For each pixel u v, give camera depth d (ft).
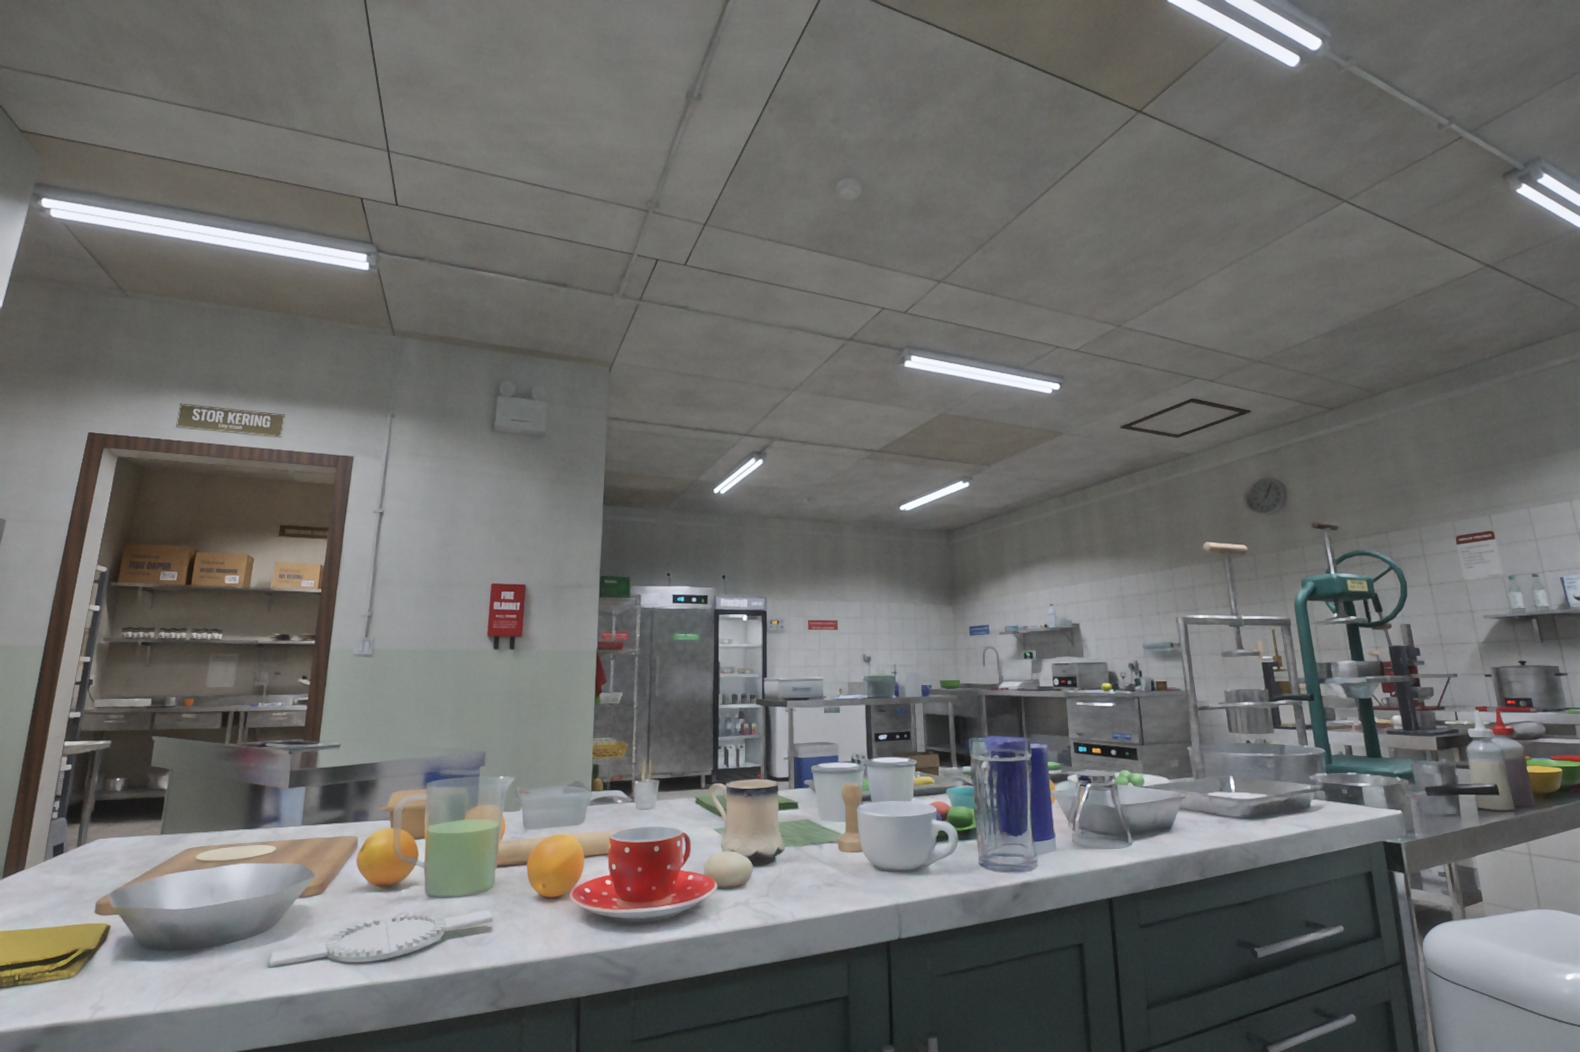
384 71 7.406
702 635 24.139
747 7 6.794
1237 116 8.200
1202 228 10.332
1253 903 3.430
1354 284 11.864
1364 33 7.075
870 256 10.971
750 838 3.108
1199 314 12.866
